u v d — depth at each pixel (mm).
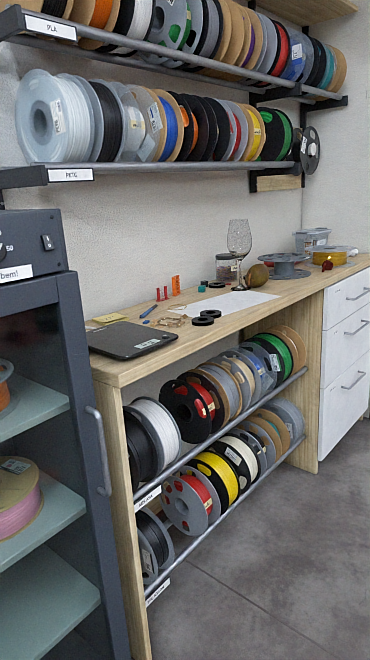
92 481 856
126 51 1062
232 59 1287
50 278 715
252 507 1678
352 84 1864
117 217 1294
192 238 1568
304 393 1766
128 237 1339
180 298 1410
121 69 1222
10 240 659
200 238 1603
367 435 2093
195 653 1168
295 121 1987
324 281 1541
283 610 1269
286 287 1466
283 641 1184
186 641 1200
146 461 1043
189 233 1552
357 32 1800
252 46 1330
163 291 1496
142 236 1382
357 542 1488
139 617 1078
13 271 670
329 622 1227
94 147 971
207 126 1193
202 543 1524
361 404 2105
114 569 946
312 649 1160
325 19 1813
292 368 1554
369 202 1950
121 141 998
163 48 1066
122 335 1031
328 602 1285
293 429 1682
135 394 1471
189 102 1208
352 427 2167
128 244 1343
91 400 822
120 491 971
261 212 1890
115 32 1006
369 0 1743
